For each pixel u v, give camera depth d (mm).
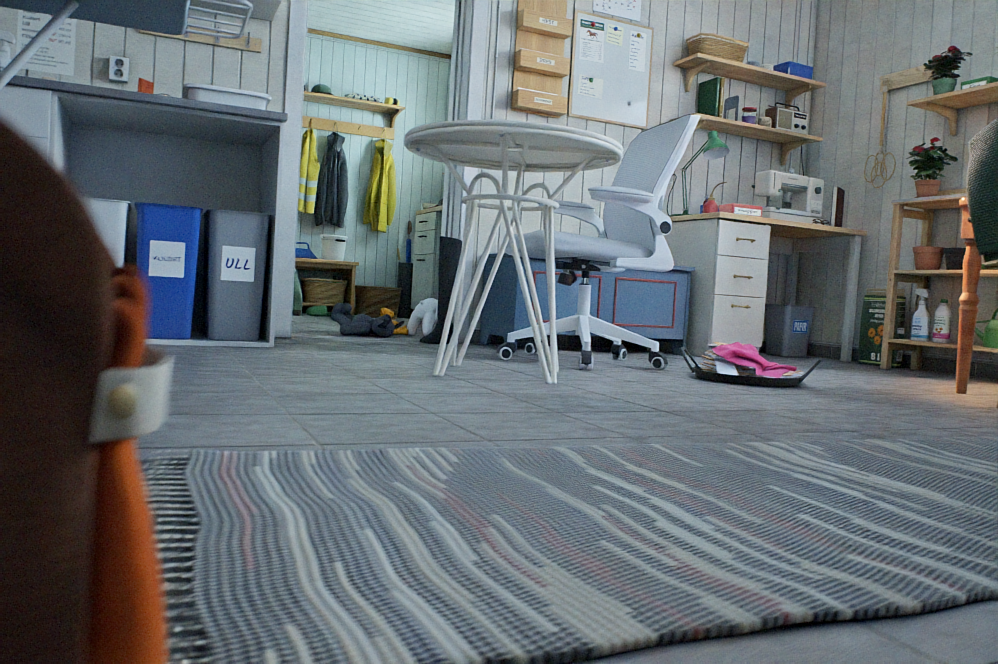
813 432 1725
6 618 287
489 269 3916
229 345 2972
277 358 2625
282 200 3546
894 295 3937
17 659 287
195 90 3089
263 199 3363
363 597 643
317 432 1373
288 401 1705
